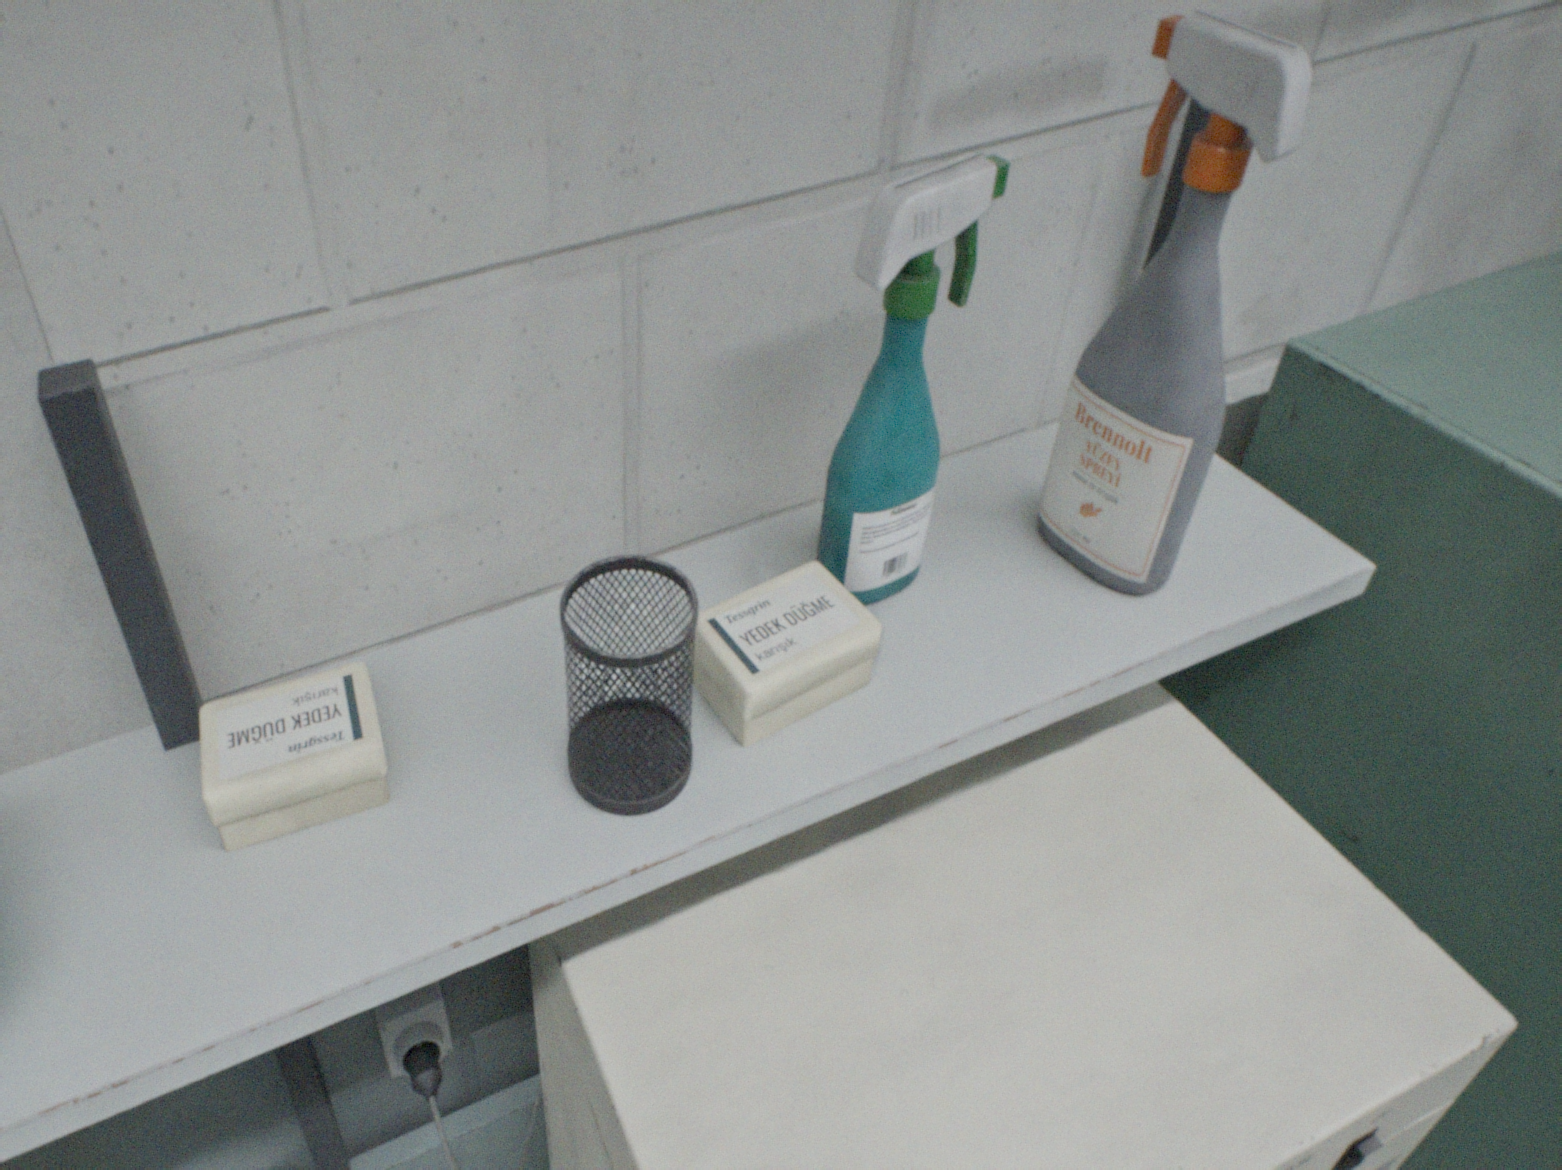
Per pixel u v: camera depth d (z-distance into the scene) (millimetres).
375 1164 1026
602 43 580
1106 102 730
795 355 743
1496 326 828
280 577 681
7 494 585
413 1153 1031
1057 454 718
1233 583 708
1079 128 736
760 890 763
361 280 599
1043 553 741
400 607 729
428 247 604
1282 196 844
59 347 557
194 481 624
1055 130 729
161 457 609
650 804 598
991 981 702
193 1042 522
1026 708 642
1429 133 874
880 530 675
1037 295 800
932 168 584
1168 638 675
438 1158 1048
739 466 777
